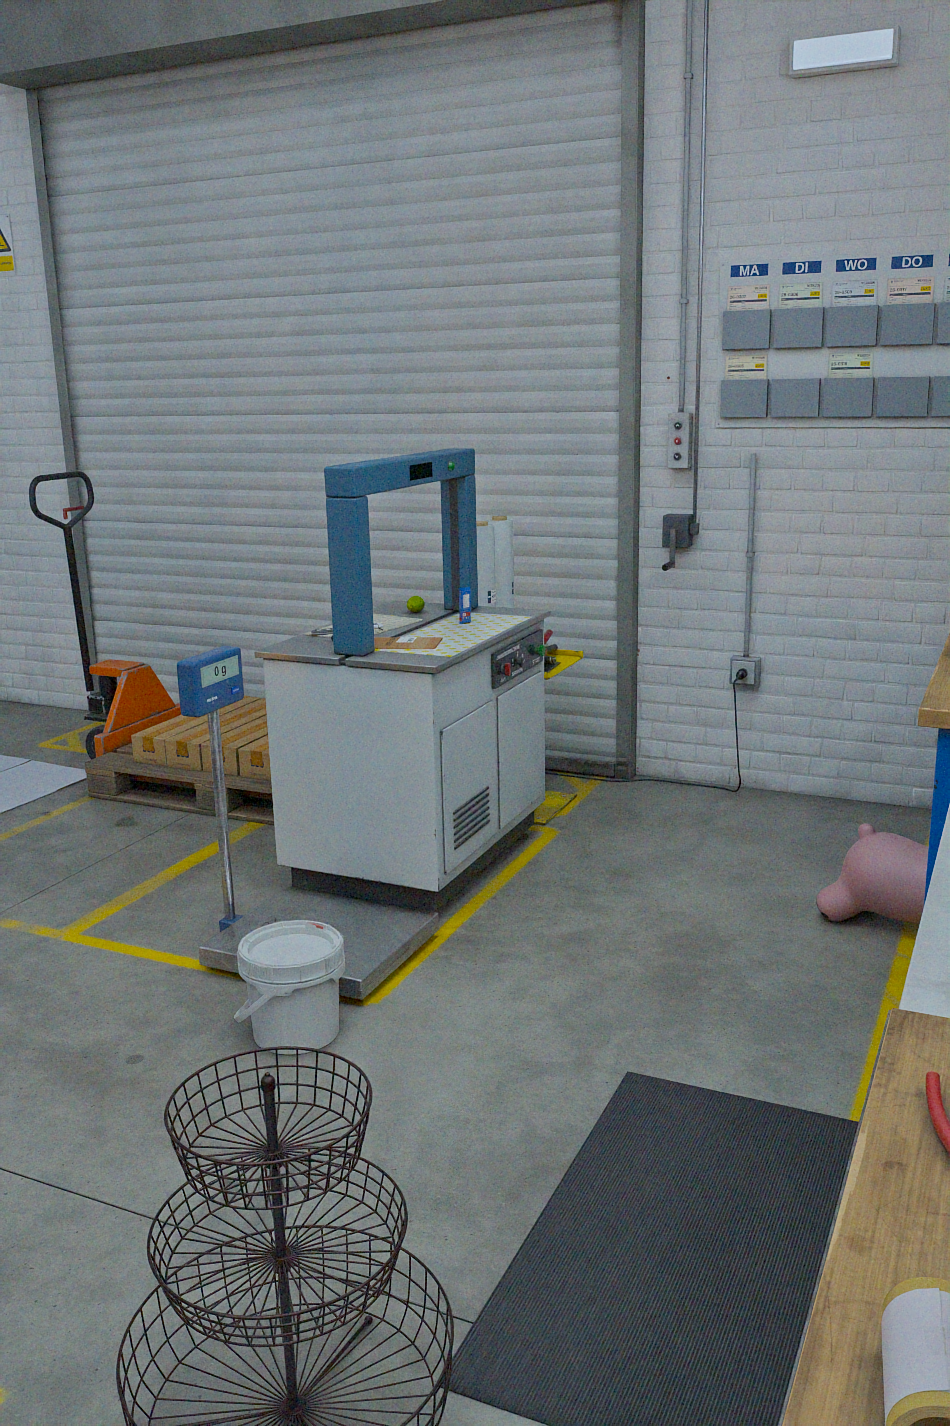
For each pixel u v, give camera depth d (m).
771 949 3.434
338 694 3.539
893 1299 0.844
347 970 3.200
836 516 4.364
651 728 4.868
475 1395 1.950
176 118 5.046
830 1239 0.986
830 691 4.530
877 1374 0.847
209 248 5.121
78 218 5.358
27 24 4.854
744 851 4.133
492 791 3.844
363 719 3.525
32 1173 2.532
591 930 3.577
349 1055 2.948
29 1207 2.427
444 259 4.703
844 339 4.172
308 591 5.310
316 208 4.876
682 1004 3.148
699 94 4.200
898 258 4.062
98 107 5.186
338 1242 2.310
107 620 5.834
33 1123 2.704
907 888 3.408
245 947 2.990
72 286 5.463
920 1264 0.950
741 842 4.212
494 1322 2.100
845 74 3.998
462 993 3.231
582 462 4.658
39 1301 2.177
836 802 4.575
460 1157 2.554
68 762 5.275
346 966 3.222
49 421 5.745
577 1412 1.913
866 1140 1.104
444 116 4.572
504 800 3.940
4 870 4.118
